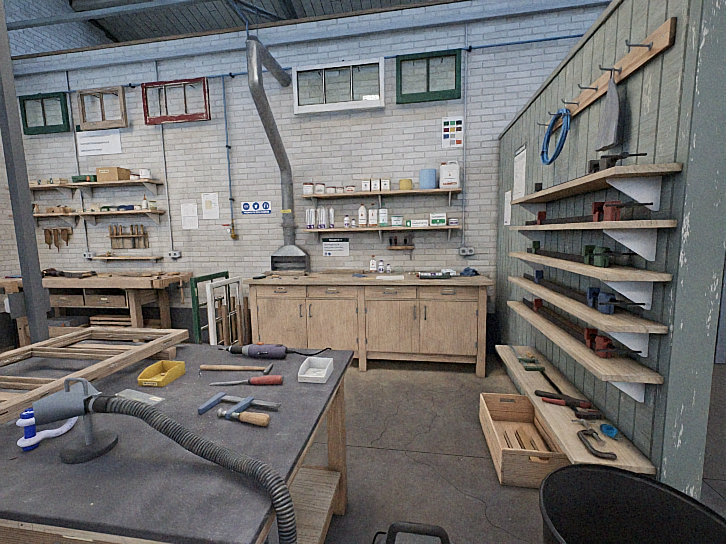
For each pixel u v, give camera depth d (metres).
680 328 1.034
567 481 1.048
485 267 3.416
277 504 0.668
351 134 3.484
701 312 1.020
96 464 0.809
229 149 3.727
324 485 1.434
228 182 3.775
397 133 3.407
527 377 1.810
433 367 3.182
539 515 1.519
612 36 1.376
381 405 2.505
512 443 1.949
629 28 1.266
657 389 1.108
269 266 3.813
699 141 0.970
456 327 2.931
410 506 1.581
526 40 3.072
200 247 3.929
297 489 1.415
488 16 3.100
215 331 3.283
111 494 0.714
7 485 0.749
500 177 3.224
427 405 2.491
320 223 3.539
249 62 2.810
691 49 0.971
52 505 0.689
